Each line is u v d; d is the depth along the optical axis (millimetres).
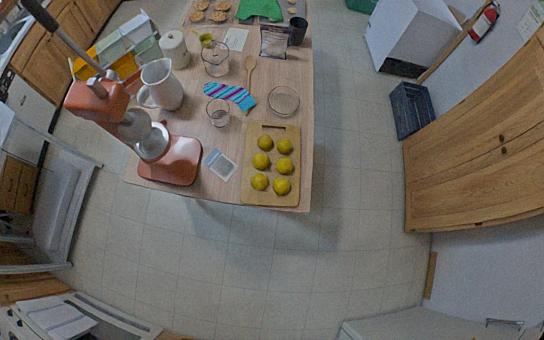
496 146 555
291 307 1161
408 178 1311
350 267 1251
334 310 1133
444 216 861
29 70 1157
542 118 256
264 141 748
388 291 1147
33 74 1217
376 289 1166
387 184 1464
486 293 478
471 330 356
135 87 1613
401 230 1324
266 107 855
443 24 1111
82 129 1638
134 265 1253
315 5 2209
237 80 901
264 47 903
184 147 772
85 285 1146
